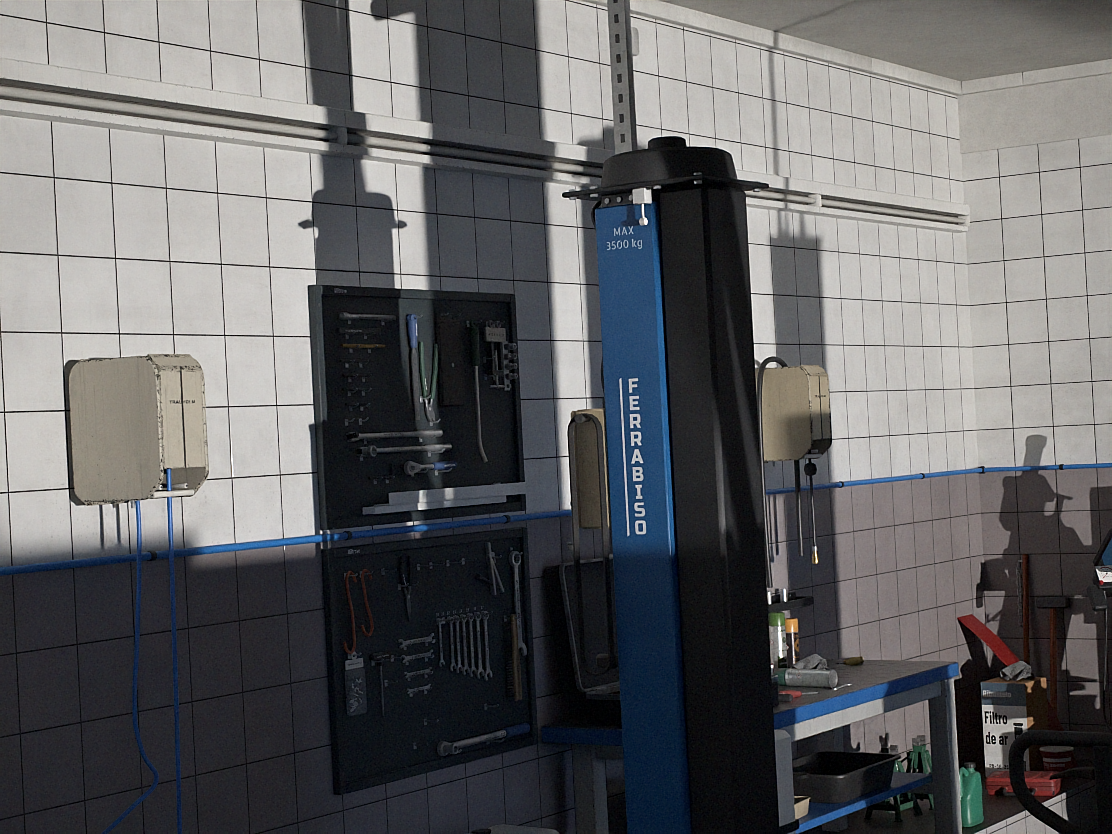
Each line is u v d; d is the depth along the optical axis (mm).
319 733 6144
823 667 8022
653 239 5028
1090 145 9784
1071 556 9875
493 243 6972
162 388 5216
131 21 5665
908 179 9645
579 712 7249
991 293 10076
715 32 8202
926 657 9550
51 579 5339
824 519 8803
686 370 5002
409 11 6663
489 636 6820
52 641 5332
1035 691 9482
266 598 5988
